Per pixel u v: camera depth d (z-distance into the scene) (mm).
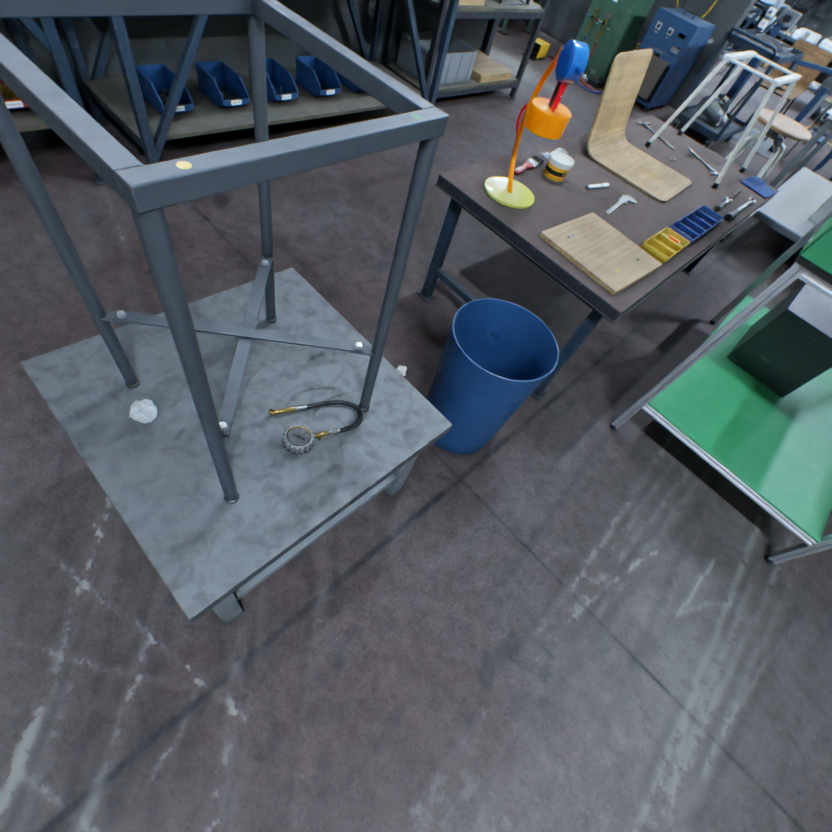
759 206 2203
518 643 1317
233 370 830
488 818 1073
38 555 1162
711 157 2438
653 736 1260
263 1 636
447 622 1304
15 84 401
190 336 502
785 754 1315
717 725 1317
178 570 821
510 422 1790
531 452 1729
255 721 1074
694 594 1545
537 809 1105
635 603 1475
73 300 1634
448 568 1395
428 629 1281
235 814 976
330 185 2449
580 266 1478
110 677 1057
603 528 1610
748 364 1956
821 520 1573
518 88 4040
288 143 435
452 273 2256
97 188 2002
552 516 1589
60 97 389
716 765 1255
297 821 993
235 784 1003
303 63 2488
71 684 1034
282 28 639
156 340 1092
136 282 1750
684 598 1527
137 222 378
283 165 434
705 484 1846
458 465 1618
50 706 1005
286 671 1145
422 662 1229
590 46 4464
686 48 4061
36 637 1067
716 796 1212
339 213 2321
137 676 1070
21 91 401
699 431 1686
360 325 1901
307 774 1041
